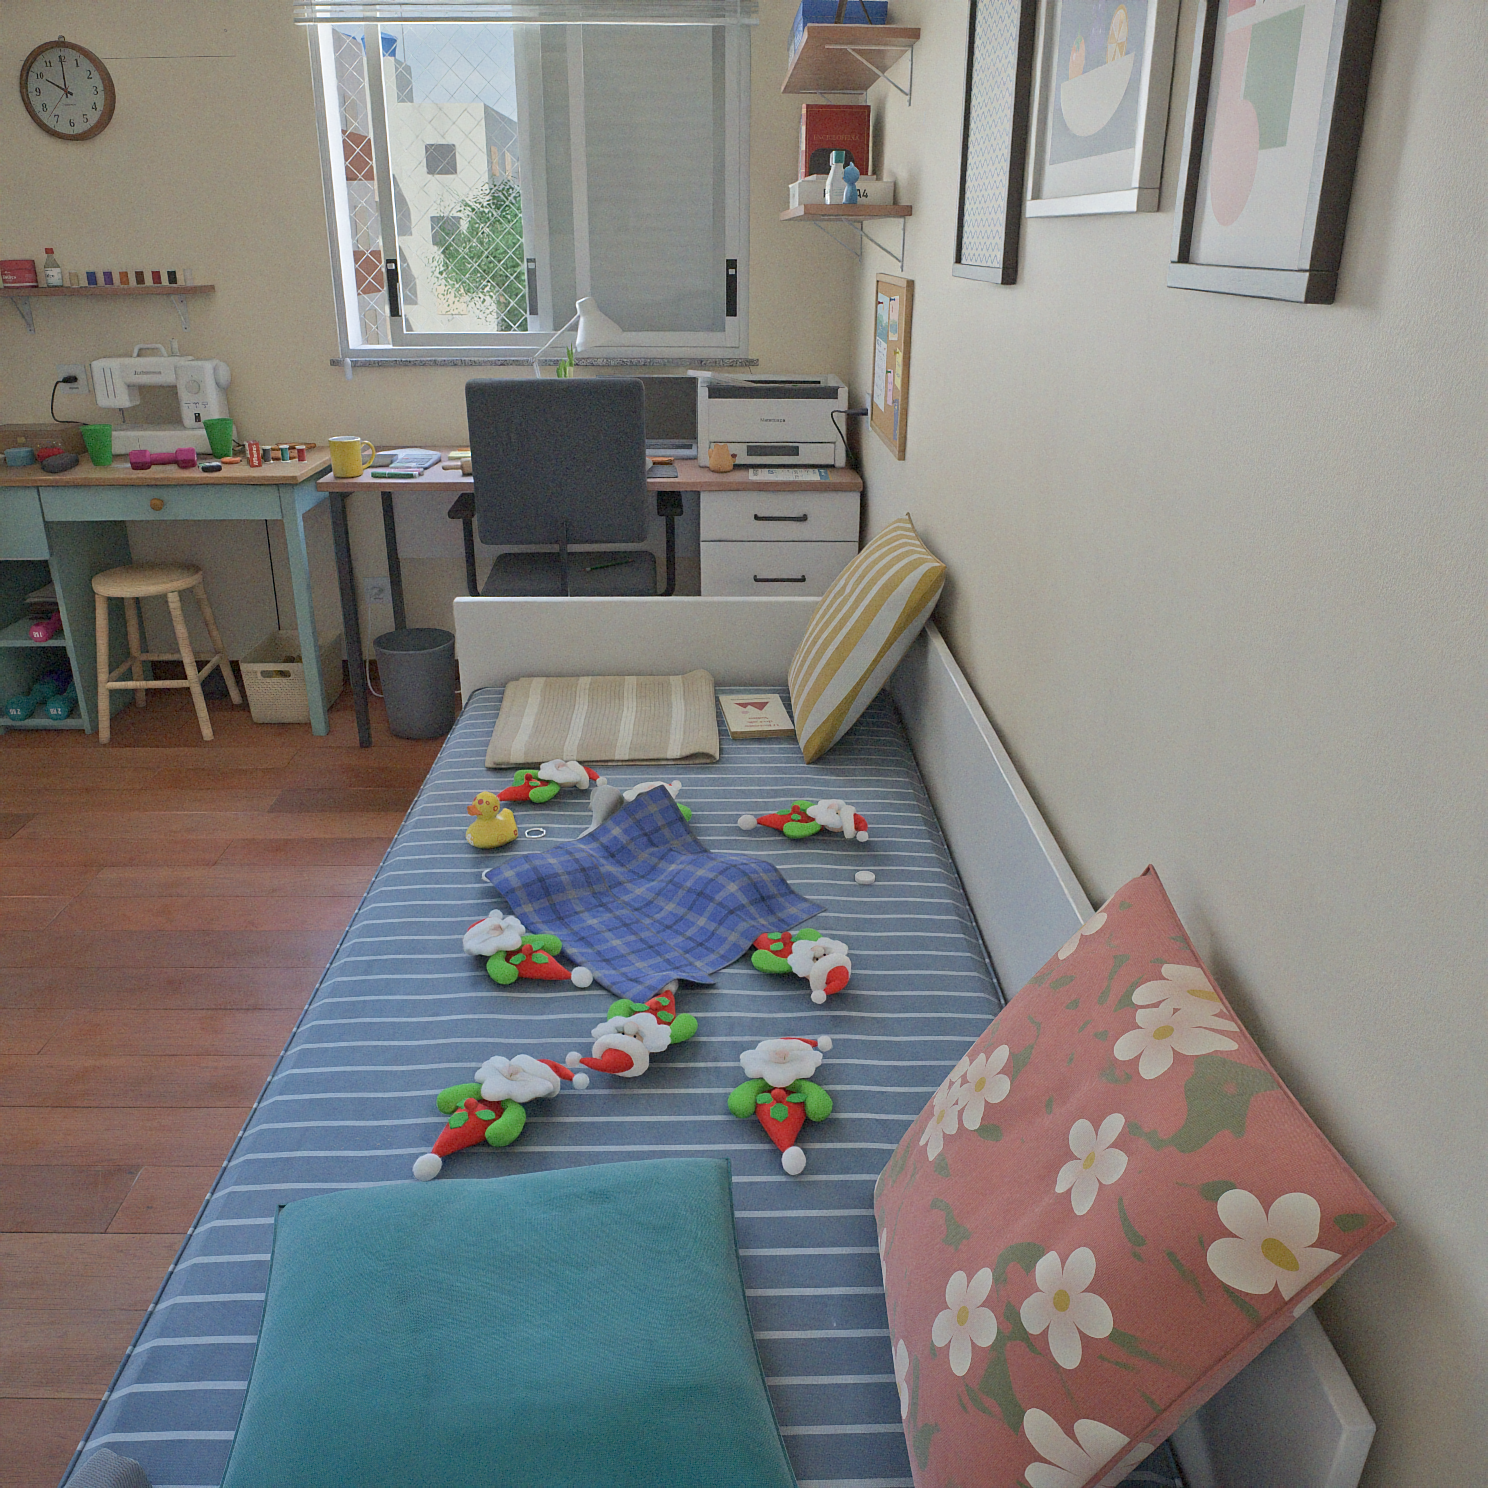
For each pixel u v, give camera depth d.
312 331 3.522
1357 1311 0.740
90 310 3.477
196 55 3.235
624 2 3.193
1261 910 0.881
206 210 3.387
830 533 3.220
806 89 3.133
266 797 3.112
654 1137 1.220
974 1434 0.783
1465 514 0.633
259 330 3.516
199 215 3.391
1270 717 0.866
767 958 1.478
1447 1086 0.650
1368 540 0.731
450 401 3.612
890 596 2.015
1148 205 1.071
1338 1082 0.768
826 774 2.056
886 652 2.031
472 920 1.609
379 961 1.520
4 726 3.492
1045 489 1.463
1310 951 0.807
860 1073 1.318
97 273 3.439
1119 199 1.116
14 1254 1.698
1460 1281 0.635
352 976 1.491
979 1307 0.817
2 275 3.338
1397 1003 0.700
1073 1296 0.759
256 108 3.291
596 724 2.198
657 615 2.446
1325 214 0.744
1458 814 0.642
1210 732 0.974
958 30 1.952
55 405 3.576
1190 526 1.013
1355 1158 0.746
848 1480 0.883
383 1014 1.414
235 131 3.312
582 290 3.524
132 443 3.447
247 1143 1.221
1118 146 1.145
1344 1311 0.756
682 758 2.089
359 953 1.540
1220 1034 0.821
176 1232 1.745
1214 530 0.963
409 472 3.141
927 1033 1.391
